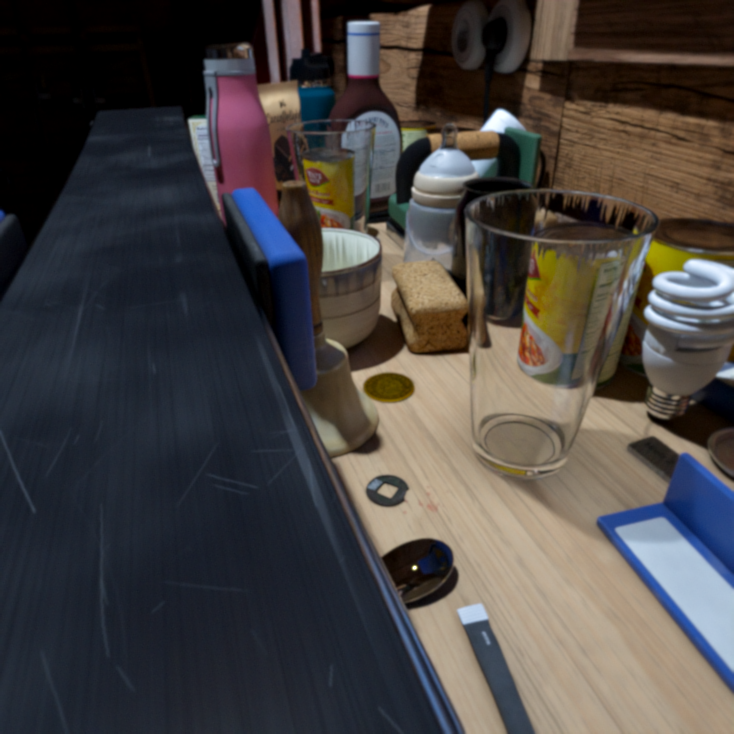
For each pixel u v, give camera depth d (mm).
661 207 552
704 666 223
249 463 117
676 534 274
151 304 190
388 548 278
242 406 135
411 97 1048
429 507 301
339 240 481
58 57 2453
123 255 236
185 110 2721
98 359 158
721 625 232
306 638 82
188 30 2575
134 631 84
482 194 426
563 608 247
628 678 219
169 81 2636
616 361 394
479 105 827
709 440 334
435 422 367
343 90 1423
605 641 233
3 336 172
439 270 481
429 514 297
